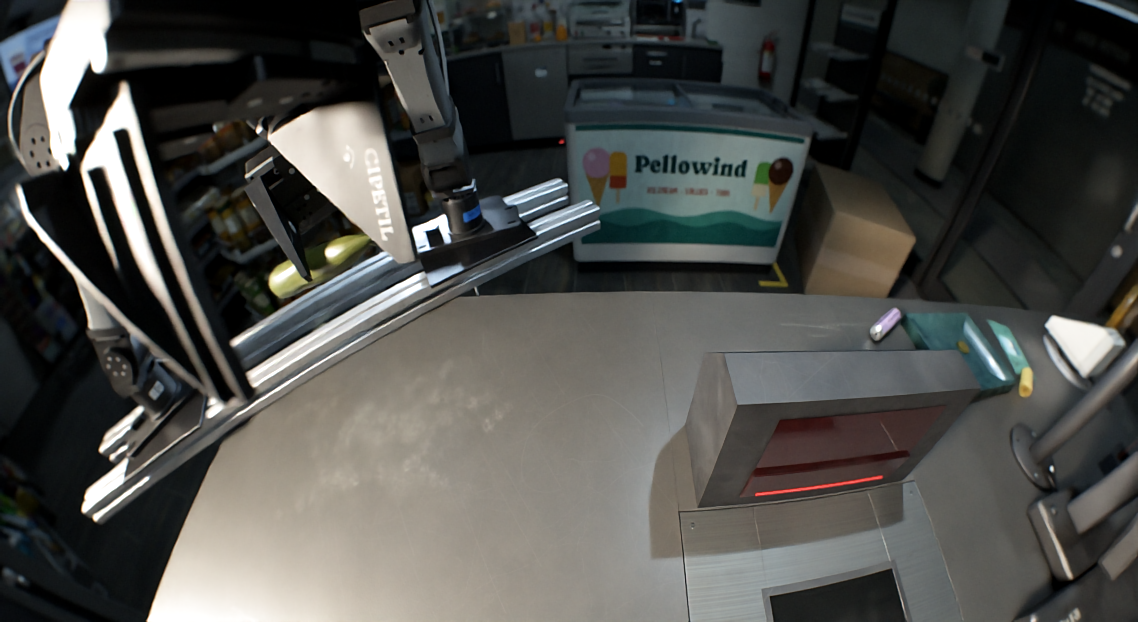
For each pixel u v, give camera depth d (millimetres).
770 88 3480
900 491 312
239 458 350
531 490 342
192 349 58
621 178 1669
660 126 1490
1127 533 112
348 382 430
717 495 310
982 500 287
